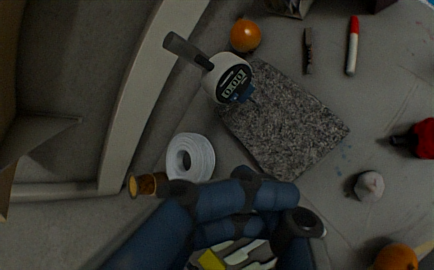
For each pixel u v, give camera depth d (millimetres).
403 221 78
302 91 201
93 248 399
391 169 109
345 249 150
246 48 277
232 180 63
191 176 374
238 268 311
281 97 229
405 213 78
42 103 270
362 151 151
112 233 476
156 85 362
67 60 246
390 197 105
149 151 604
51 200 429
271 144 245
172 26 269
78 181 506
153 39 274
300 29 212
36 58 202
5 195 183
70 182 486
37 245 297
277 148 237
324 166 202
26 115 254
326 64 187
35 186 386
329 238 178
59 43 212
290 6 193
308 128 197
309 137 195
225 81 145
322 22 173
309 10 186
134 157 583
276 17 246
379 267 75
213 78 144
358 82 147
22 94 226
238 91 167
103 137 442
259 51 291
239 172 70
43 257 285
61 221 401
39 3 134
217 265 348
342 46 156
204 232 65
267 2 235
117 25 250
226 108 319
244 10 341
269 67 242
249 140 278
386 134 117
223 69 135
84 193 499
